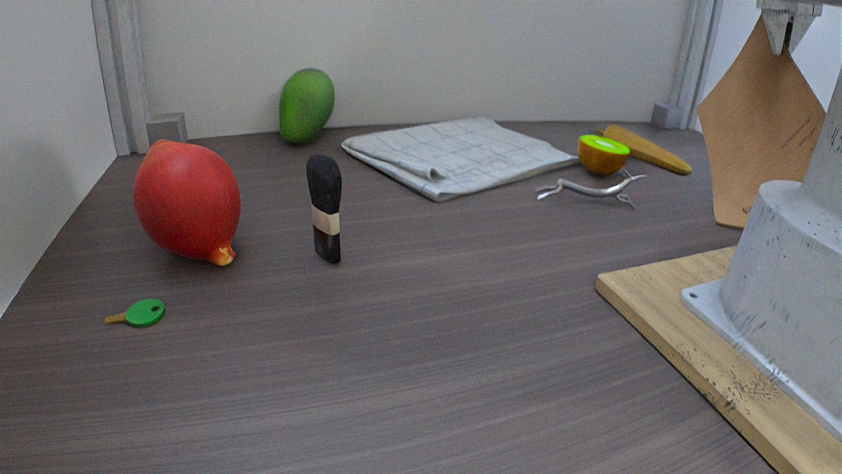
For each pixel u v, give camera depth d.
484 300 0.267
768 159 0.375
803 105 0.329
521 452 0.175
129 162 0.443
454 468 0.167
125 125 0.451
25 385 0.176
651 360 0.224
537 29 0.589
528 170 0.449
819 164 0.185
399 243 0.320
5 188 0.232
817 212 0.184
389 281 0.279
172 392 0.188
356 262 0.296
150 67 0.459
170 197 0.247
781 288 0.188
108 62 0.408
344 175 0.427
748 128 0.405
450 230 0.341
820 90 0.494
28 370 0.185
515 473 0.166
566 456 0.173
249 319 0.239
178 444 0.165
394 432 0.182
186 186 0.251
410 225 0.345
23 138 0.257
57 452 0.150
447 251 0.314
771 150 0.371
